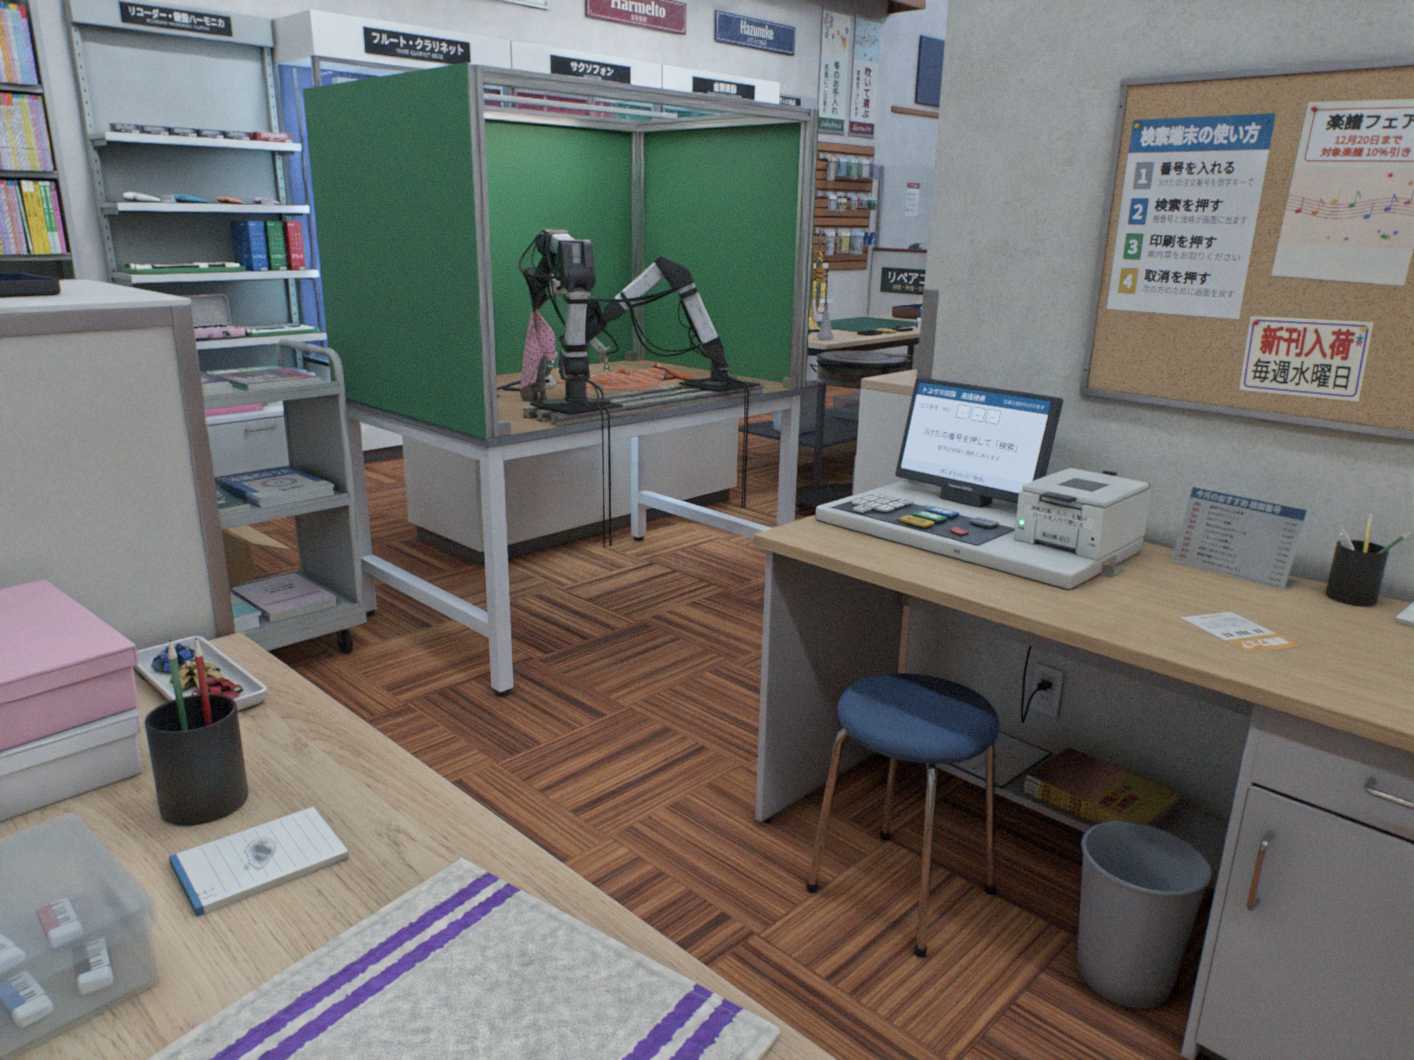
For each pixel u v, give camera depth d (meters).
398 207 2.743
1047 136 2.107
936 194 2.313
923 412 2.299
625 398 3.120
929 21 9.047
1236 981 1.608
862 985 1.862
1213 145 1.879
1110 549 1.919
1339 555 1.783
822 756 2.460
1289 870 1.513
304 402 3.149
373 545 4.230
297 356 5.565
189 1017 0.729
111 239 4.796
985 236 2.250
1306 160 1.781
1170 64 1.914
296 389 2.858
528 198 3.627
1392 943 1.433
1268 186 1.831
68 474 1.214
